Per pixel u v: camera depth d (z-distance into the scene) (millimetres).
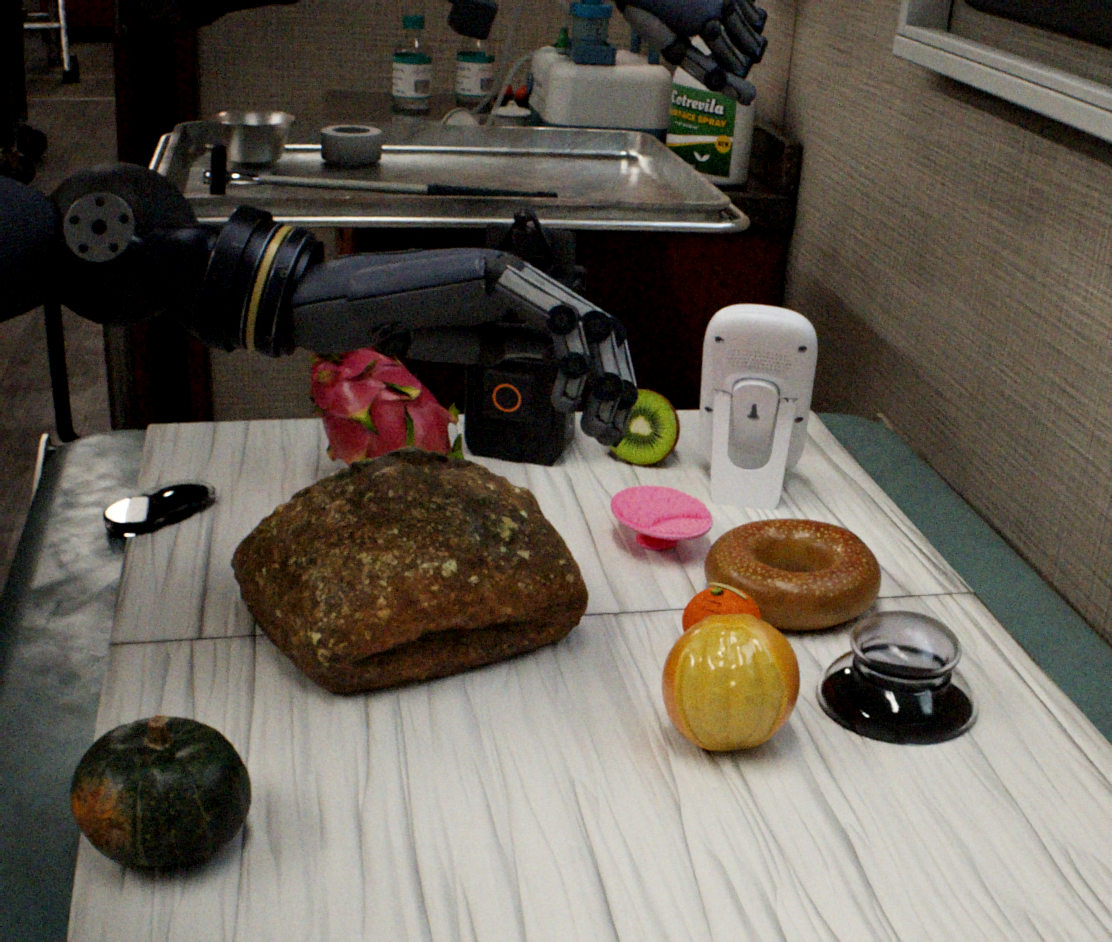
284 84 1911
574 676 746
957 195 1166
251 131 1151
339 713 685
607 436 658
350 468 740
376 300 596
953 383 1199
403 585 689
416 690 713
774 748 711
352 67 1935
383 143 1276
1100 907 634
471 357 669
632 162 1347
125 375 1141
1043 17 997
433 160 1262
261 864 579
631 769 679
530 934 570
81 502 853
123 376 1141
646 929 583
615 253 1488
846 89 1372
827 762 707
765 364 914
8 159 4586
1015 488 1111
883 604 864
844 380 1427
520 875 599
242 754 644
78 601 748
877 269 1331
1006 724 761
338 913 561
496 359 678
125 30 1873
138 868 564
